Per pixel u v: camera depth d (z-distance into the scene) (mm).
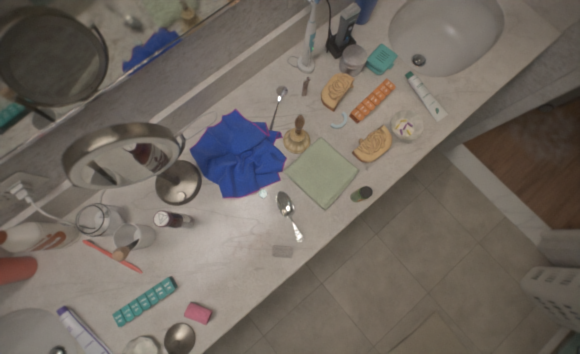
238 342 1444
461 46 1007
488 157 1654
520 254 1533
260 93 798
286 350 1435
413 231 1563
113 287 686
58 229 640
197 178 732
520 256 1530
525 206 1587
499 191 1607
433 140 765
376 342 1440
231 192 713
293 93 797
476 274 1511
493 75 807
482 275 1510
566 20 807
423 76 808
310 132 771
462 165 1642
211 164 749
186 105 700
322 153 737
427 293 1491
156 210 727
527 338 1442
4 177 524
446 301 1482
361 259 1532
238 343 1443
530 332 1448
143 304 652
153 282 688
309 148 741
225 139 751
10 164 510
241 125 759
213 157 731
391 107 787
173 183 705
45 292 684
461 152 1659
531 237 1549
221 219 721
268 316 1471
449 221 1574
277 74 811
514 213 1579
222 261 698
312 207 727
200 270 694
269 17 677
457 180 1625
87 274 693
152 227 717
